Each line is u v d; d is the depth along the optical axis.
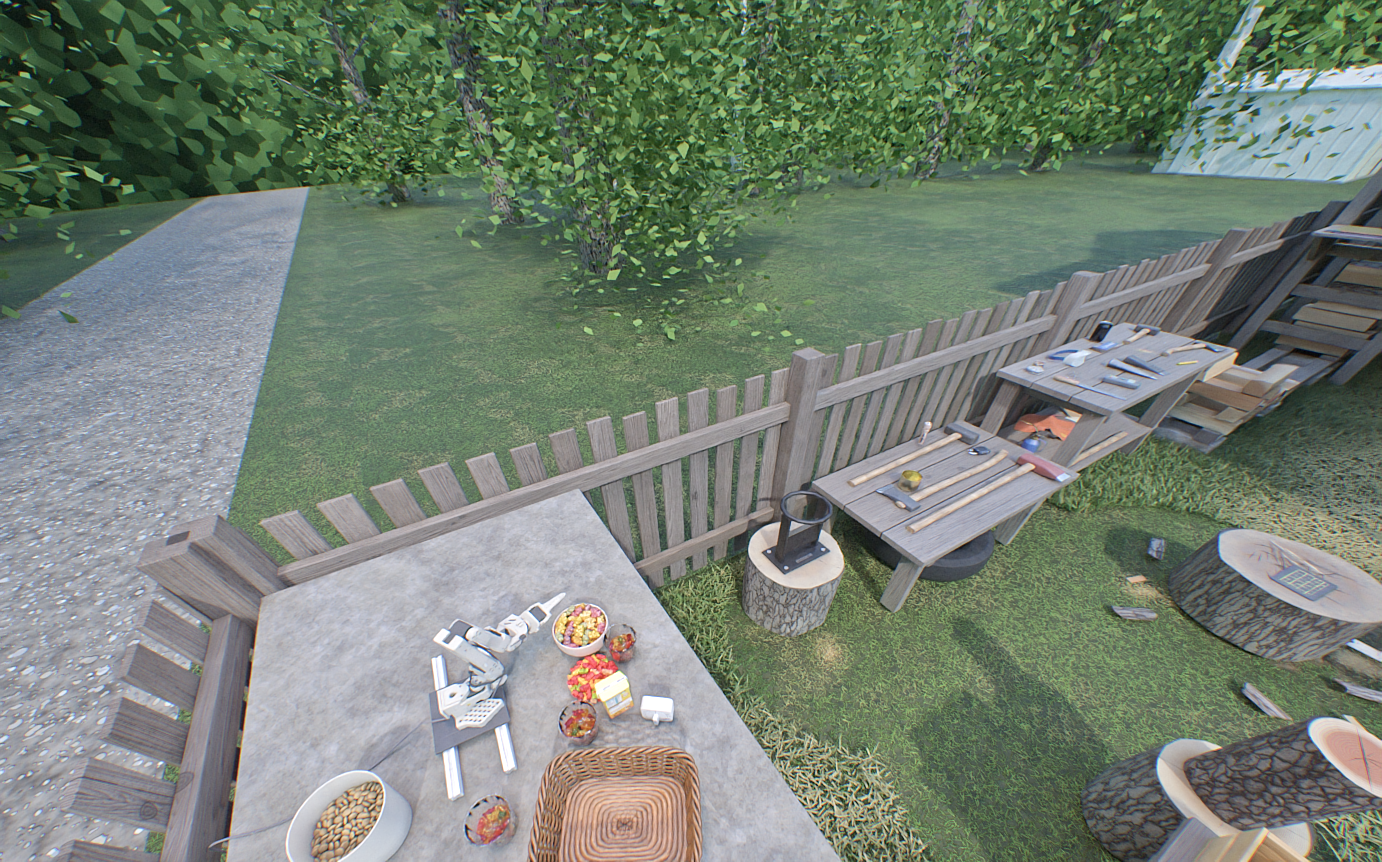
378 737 0.906
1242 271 3.780
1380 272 3.407
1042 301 2.435
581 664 0.990
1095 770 1.666
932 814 1.577
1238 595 1.932
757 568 1.914
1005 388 2.529
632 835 0.766
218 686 0.989
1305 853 1.158
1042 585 2.308
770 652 2.066
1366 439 3.189
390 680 0.998
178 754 0.874
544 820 0.734
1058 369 2.452
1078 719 1.804
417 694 0.972
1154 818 1.301
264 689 0.991
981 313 2.215
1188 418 3.047
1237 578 1.928
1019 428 2.927
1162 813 1.276
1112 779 1.468
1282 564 1.946
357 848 0.669
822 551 1.952
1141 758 1.415
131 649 0.885
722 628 2.095
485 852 0.759
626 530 1.888
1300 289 3.694
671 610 2.187
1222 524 2.599
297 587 1.208
